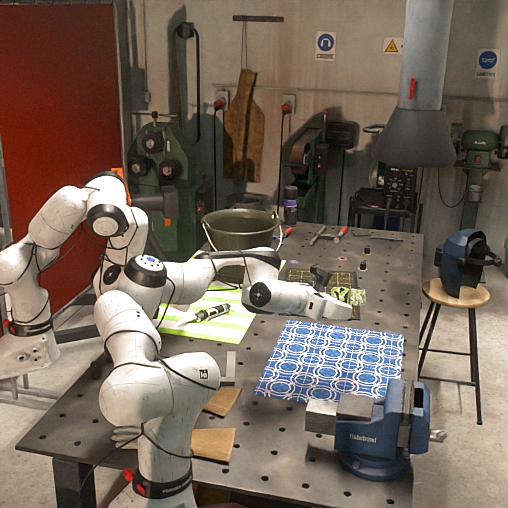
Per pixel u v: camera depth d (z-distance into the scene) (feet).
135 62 17.612
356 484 5.174
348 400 5.411
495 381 11.830
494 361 12.489
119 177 6.281
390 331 7.577
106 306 4.811
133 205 12.370
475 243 10.518
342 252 9.911
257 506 7.876
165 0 16.850
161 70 17.514
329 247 10.099
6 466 9.450
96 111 12.557
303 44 16.397
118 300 4.837
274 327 7.612
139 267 5.039
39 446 5.531
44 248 6.232
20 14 9.919
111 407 4.129
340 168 17.253
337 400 6.247
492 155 16.216
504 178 16.335
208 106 17.542
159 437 4.429
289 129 17.222
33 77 10.420
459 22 15.370
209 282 5.714
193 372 4.364
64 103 11.404
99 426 5.803
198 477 5.213
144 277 5.026
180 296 5.565
